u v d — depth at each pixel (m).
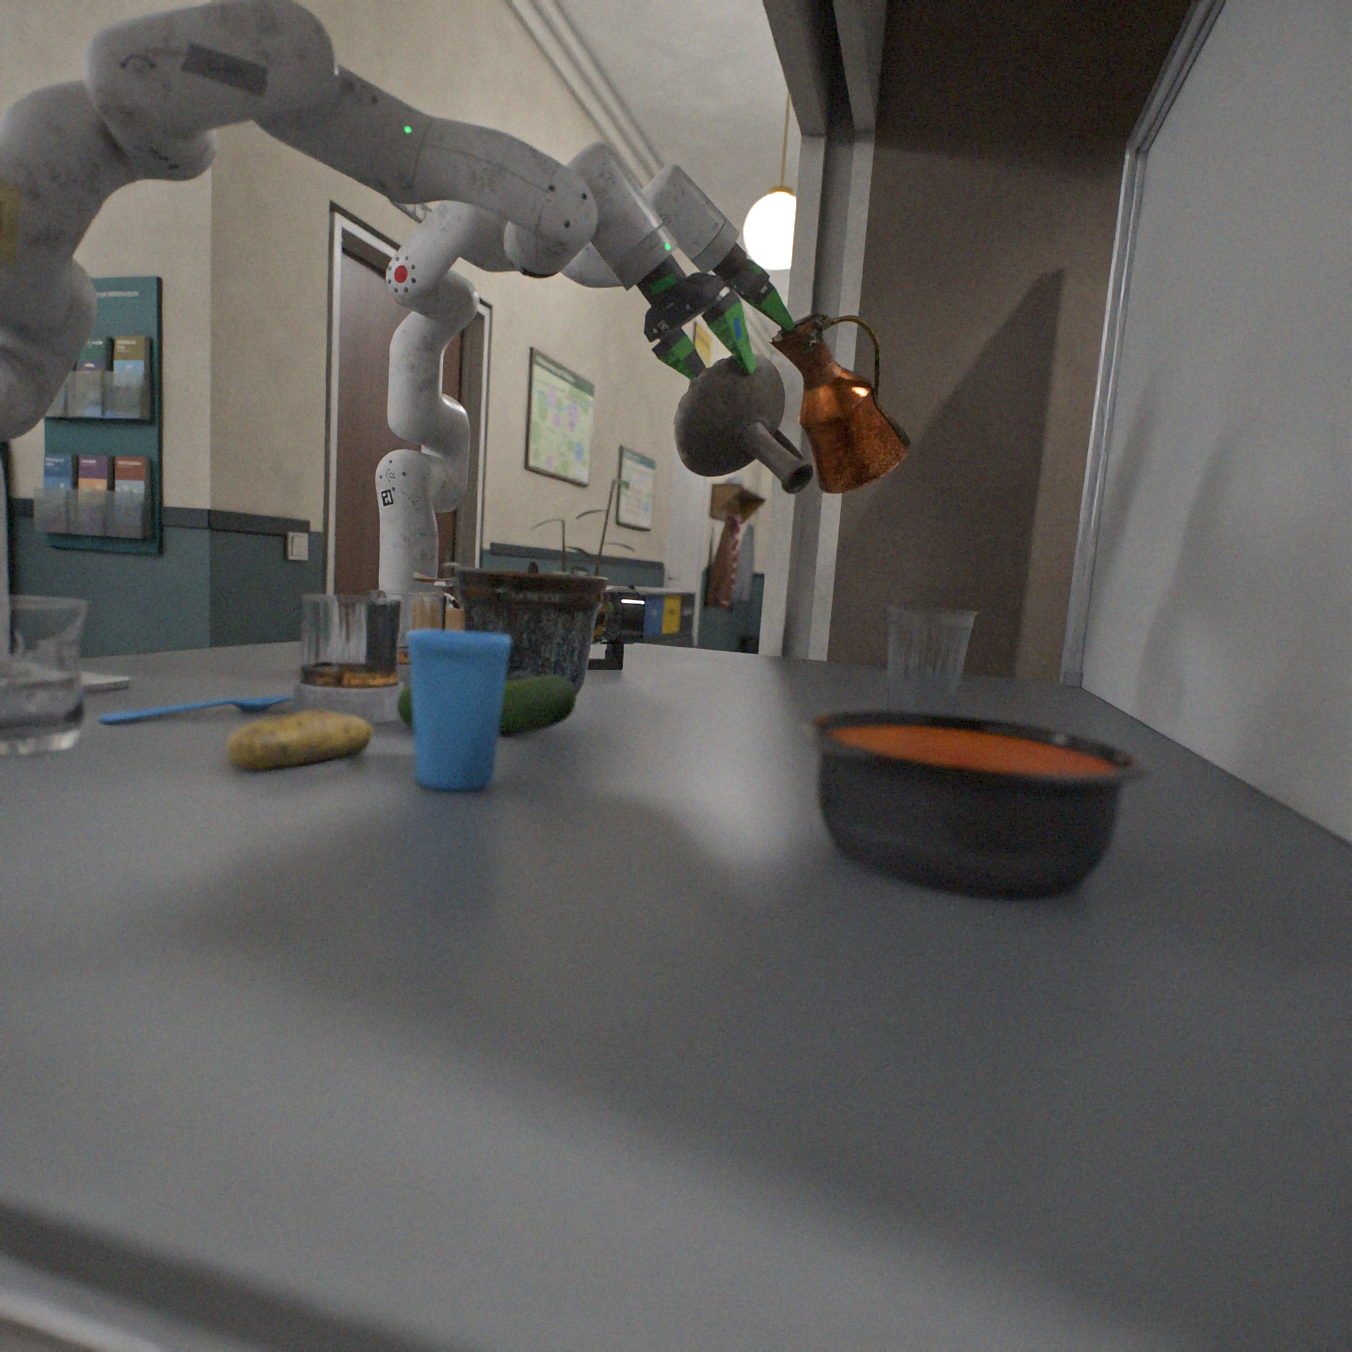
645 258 0.921
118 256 2.276
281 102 0.721
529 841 0.467
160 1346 0.204
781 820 0.544
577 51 3.855
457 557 3.611
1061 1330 0.178
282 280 2.432
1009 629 1.742
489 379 3.566
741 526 8.315
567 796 0.565
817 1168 0.222
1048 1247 0.200
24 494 2.449
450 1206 0.200
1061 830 0.412
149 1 2.172
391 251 2.876
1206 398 1.004
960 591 1.762
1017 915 0.409
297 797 0.519
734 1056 0.271
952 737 0.536
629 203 0.902
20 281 0.732
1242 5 1.023
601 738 0.767
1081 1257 0.198
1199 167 1.135
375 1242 0.188
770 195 3.394
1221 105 1.065
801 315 1.797
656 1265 0.187
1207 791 0.725
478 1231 0.193
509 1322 0.170
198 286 2.214
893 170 1.720
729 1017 0.295
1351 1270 0.200
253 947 0.321
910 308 1.736
